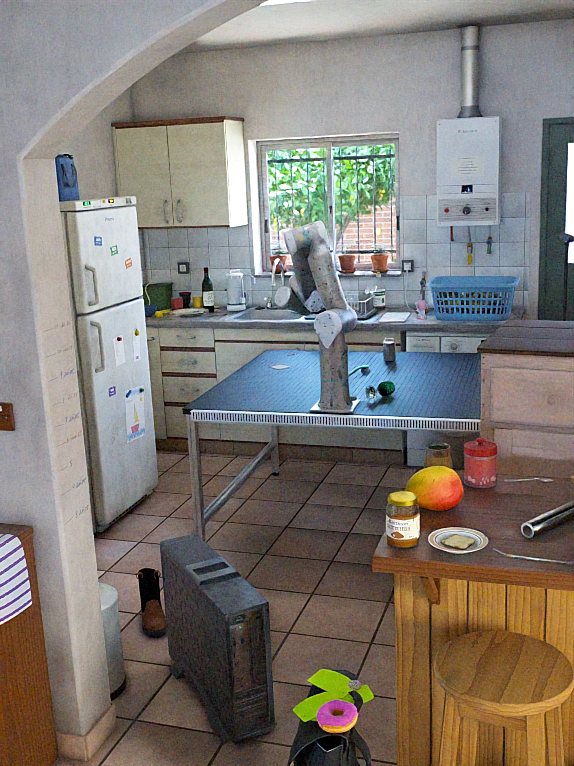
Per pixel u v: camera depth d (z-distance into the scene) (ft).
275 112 18.475
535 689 6.345
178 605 10.243
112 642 10.063
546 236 17.557
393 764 8.872
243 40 17.277
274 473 17.378
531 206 17.364
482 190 16.866
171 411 18.808
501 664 6.686
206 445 18.922
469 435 16.950
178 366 18.495
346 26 16.116
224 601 9.122
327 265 12.364
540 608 7.223
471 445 8.018
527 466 9.644
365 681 10.313
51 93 7.449
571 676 6.483
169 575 10.388
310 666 10.673
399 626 7.661
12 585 8.176
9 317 8.122
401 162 17.929
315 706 7.377
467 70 16.632
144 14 7.035
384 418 12.064
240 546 14.180
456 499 7.316
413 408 12.441
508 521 7.188
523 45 16.709
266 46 18.200
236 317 18.309
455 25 16.562
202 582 9.543
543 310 17.762
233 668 9.043
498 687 6.389
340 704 7.171
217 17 7.180
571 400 9.178
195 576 9.611
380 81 17.671
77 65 7.315
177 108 19.112
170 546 10.409
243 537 14.525
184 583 9.910
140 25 7.067
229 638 8.941
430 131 17.608
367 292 18.035
